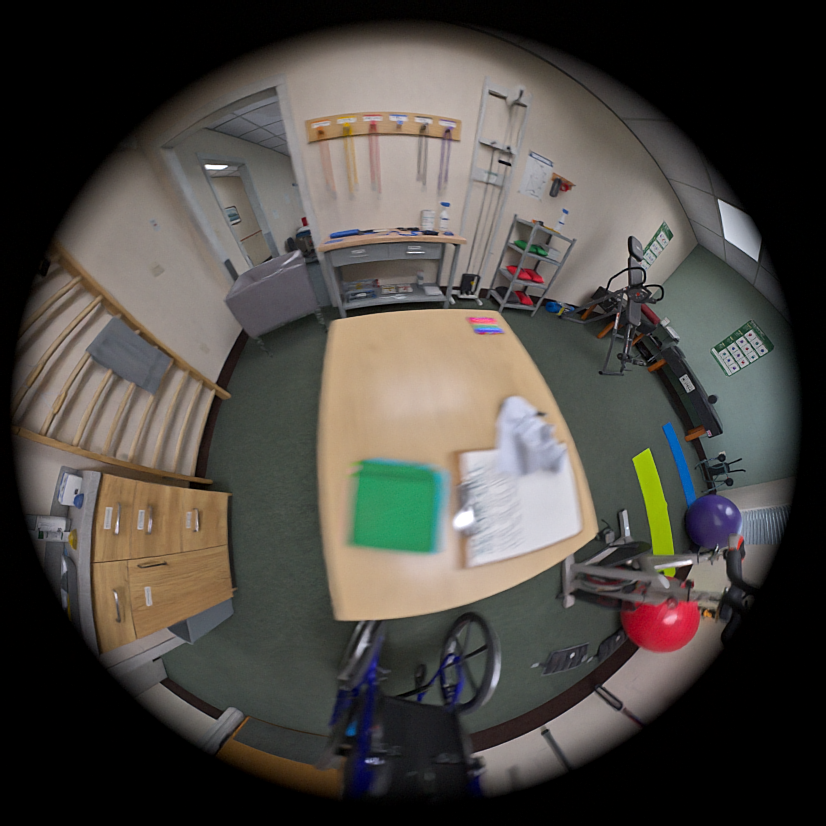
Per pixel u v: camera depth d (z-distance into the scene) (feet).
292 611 1.971
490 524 0.870
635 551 1.396
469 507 0.885
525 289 5.821
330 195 2.511
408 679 1.373
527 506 0.904
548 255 3.693
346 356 1.416
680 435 3.597
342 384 1.290
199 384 2.981
